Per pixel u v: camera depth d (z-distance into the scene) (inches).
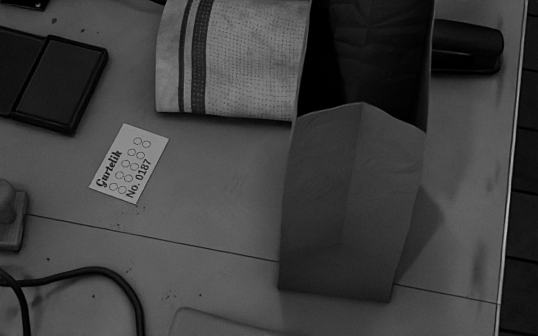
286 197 34.80
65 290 40.76
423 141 31.00
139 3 48.18
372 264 38.70
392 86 39.57
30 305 40.41
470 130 44.80
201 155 44.00
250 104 44.01
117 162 43.74
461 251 41.82
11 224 41.46
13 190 40.09
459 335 39.98
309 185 34.36
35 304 40.44
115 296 40.65
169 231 42.13
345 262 39.33
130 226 42.23
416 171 32.49
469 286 41.04
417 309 40.51
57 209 42.59
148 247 41.75
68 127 43.89
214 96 44.05
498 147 44.37
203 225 42.29
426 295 40.82
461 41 44.69
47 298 40.57
